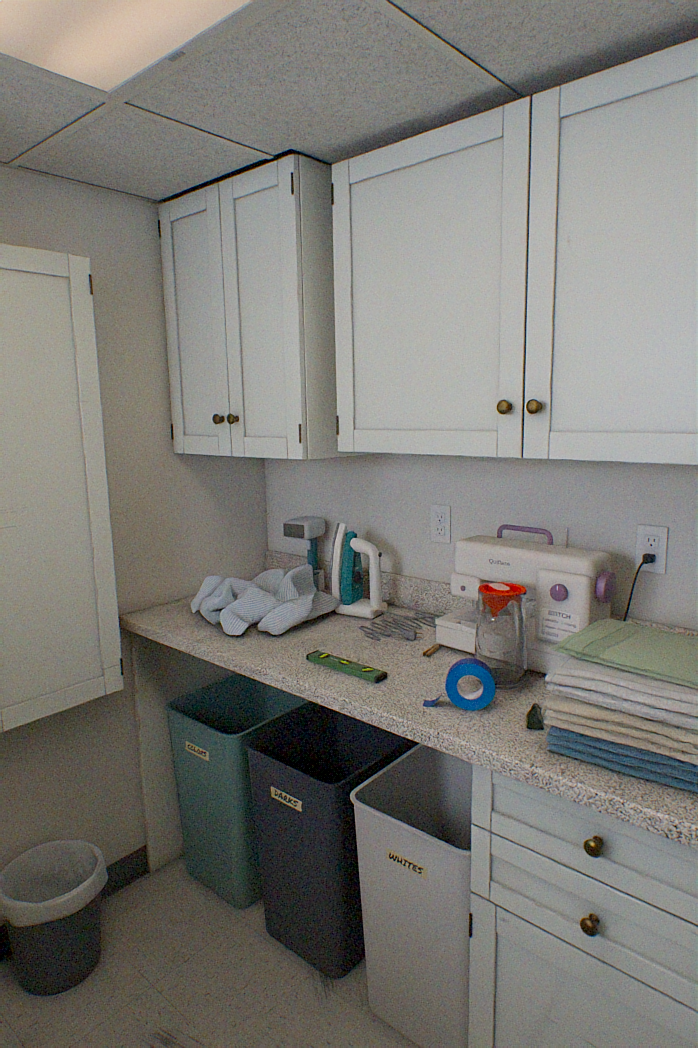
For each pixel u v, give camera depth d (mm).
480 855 1299
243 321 1854
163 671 2191
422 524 2023
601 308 1281
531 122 1322
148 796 2195
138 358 2038
